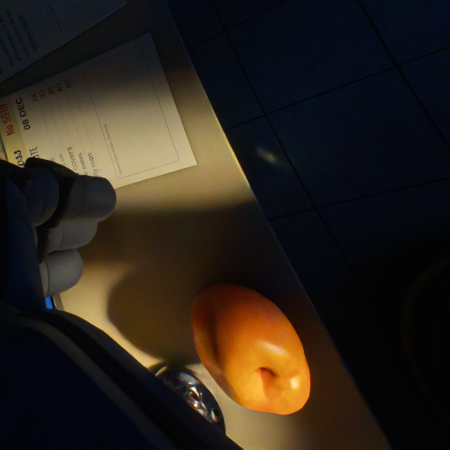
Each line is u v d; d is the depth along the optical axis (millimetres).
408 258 934
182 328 326
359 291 1047
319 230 1071
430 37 1009
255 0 1130
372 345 1042
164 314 331
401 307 886
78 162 357
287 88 1097
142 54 336
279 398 241
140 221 338
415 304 869
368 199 1039
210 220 318
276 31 1110
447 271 852
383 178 1030
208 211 318
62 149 363
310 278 1079
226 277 314
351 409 290
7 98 385
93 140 352
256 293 271
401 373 1027
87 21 355
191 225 323
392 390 1033
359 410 288
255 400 245
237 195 311
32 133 374
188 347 324
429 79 1007
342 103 1057
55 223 70
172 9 1208
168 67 331
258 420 308
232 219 312
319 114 1072
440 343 793
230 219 313
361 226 1044
